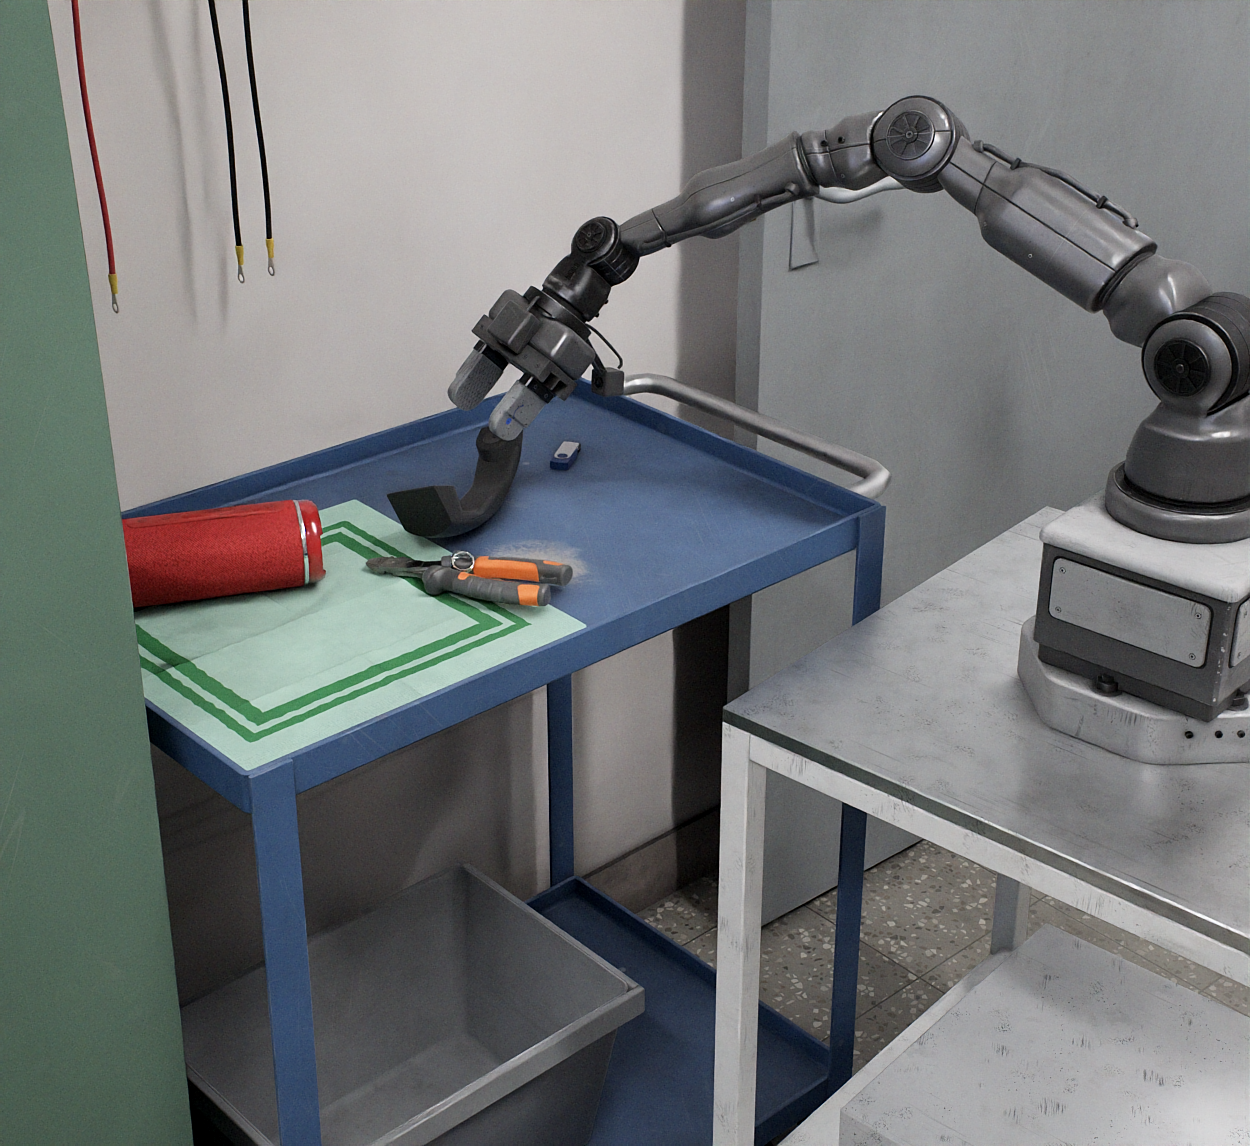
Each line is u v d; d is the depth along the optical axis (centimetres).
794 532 189.3
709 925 269.2
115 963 152.1
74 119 178.2
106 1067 155.1
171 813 211.9
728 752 173.6
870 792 164.3
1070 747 166.8
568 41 212.8
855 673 177.3
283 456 205.7
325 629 171.3
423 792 236.4
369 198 202.1
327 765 151.9
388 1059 220.2
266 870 150.8
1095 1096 194.5
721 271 240.8
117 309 179.8
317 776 151.6
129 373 190.3
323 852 228.7
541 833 253.5
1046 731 169.0
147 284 188.4
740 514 192.8
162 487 197.1
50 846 144.4
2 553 133.7
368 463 202.9
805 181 172.5
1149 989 208.7
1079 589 164.0
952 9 229.0
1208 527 160.6
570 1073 202.2
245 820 219.1
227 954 224.1
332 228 200.3
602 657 169.2
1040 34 240.6
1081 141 253.1
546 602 172.5
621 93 220.3
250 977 205.4
